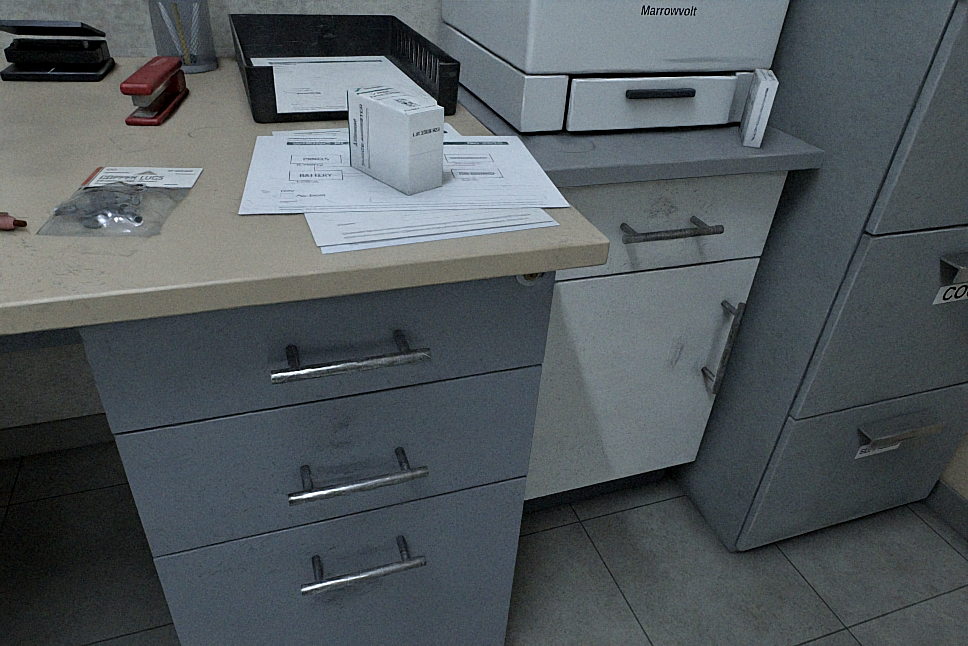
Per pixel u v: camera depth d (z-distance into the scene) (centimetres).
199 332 55.1
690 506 131.2
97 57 89.3
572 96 83.4
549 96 83.4
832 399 103.1
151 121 74.7
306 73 97.1
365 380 63.6
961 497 128.3
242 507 67.0
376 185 64.2
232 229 54.9
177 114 79.2
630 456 117.0
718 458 121.9
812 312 96.6
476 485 77.1
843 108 87.1
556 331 95.2
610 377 104.3
